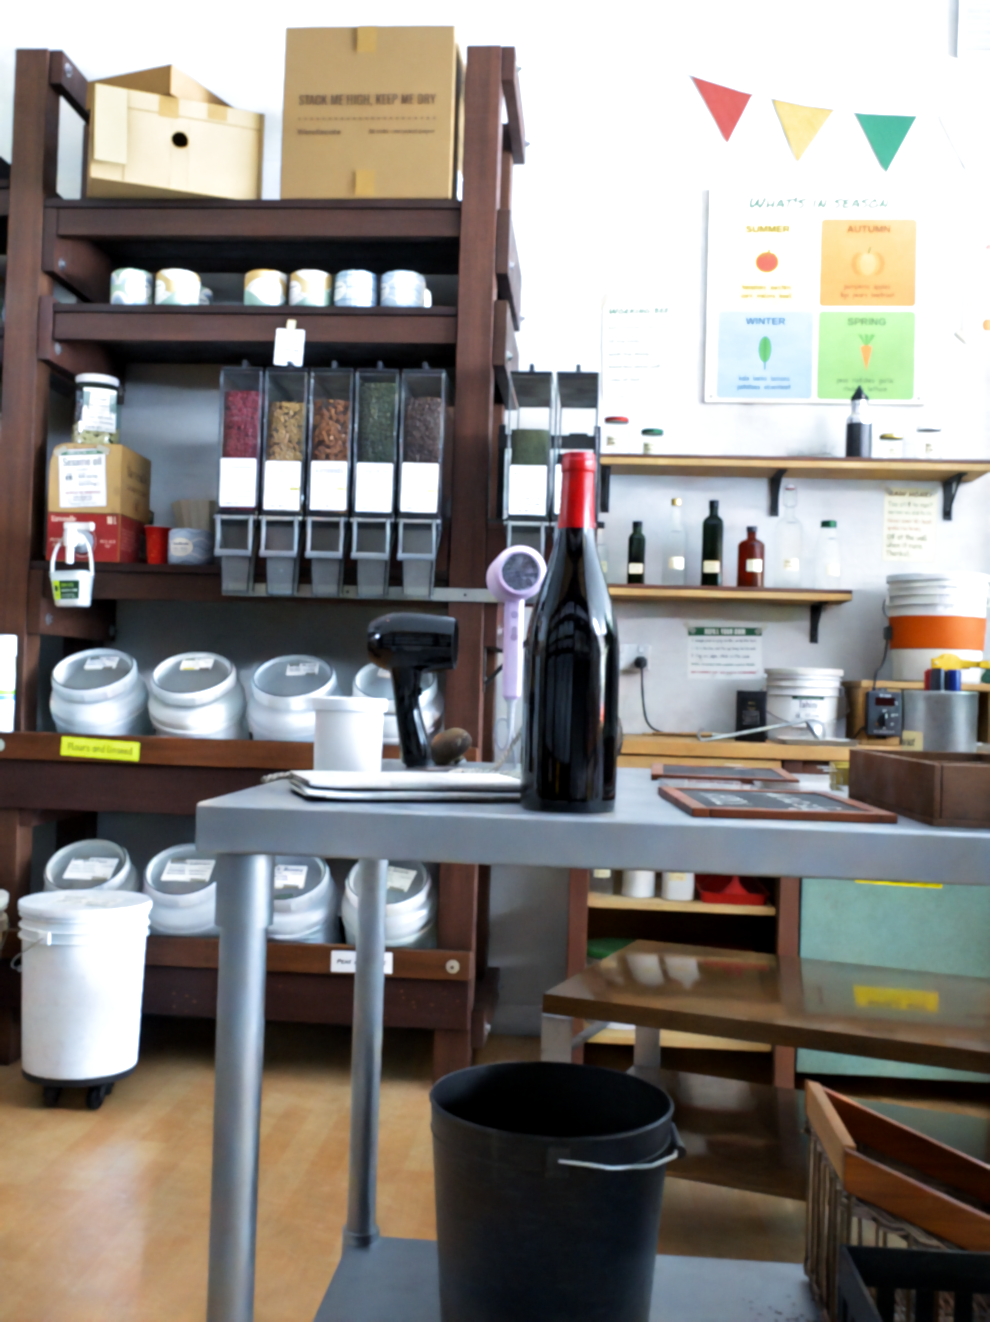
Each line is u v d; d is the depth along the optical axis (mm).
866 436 3565
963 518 3694
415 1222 2426
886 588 3706
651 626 3757
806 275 3733
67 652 3780
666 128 3783
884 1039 2147
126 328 3334
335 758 1251
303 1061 3432
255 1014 1051
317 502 3165
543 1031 2384
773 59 3763
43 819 3385
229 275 3878
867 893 3212
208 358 3783
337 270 3792
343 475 3161
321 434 3172
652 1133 1401
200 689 3490
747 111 3766
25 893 3372
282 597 3287
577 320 3792
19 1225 2357
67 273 3431
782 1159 2360
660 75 3788
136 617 3878
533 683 1064
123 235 3343
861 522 3716
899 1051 2137
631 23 3798
